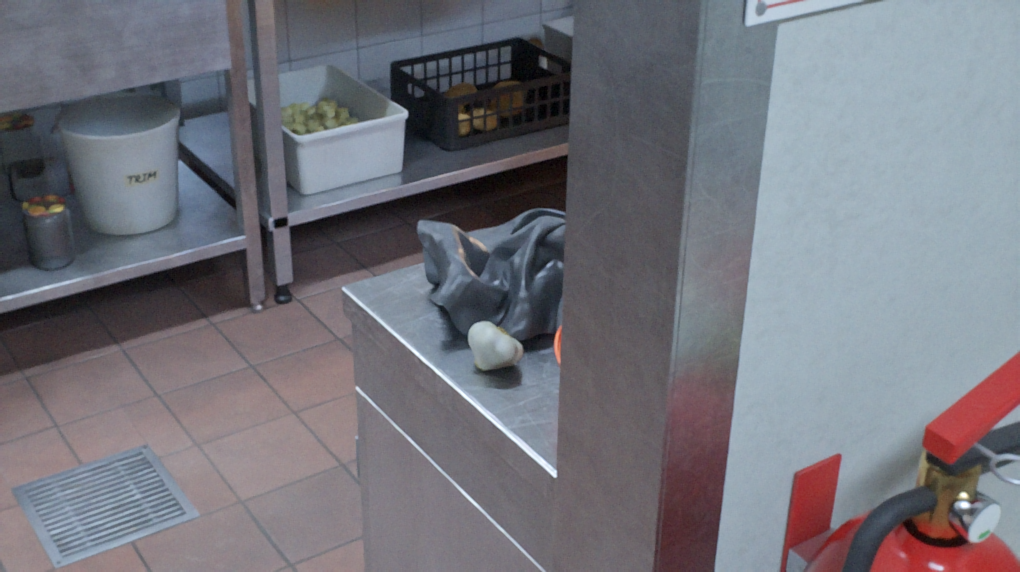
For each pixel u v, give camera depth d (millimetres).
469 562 1226
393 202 3547
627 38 707
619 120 732
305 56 3598
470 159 3252
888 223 814
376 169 3132
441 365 1176
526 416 1109
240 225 2931
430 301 1273
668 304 738
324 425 2657
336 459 2563
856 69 738
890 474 938
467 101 3248
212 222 2980
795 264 780
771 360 806
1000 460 763
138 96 3005
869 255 817
